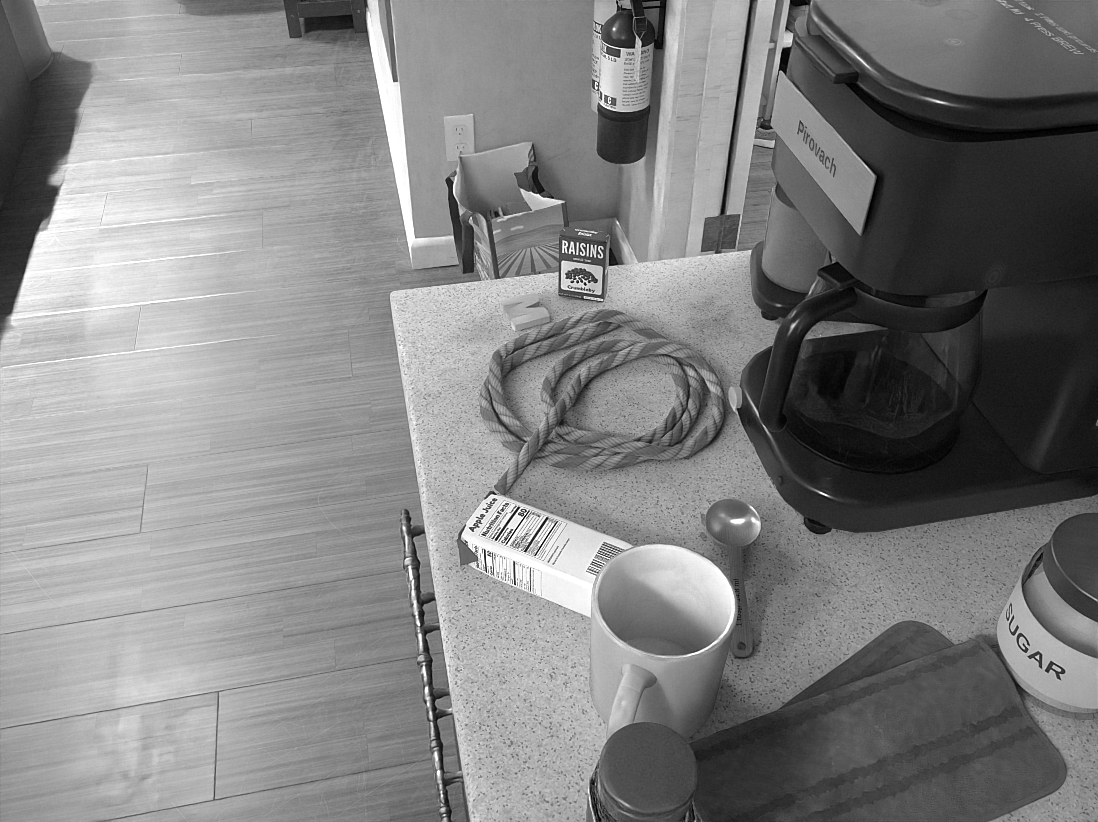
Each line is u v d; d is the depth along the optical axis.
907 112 0.522
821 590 0.694
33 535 1.914
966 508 0.722
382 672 1.696
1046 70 0.529
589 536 0.682
